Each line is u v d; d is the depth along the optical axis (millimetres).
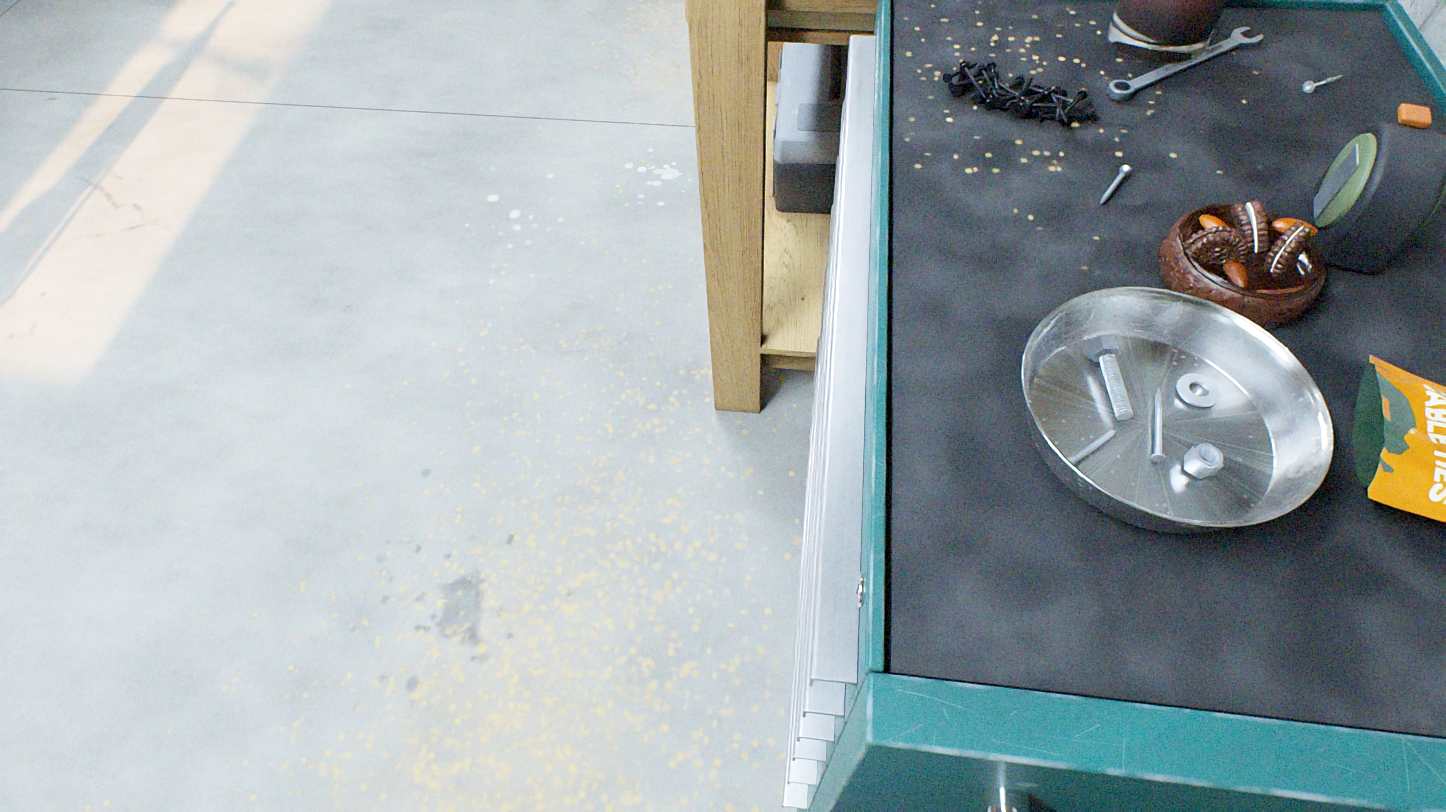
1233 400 433
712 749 1166
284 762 1172
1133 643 371
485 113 2084
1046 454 406
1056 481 421
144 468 1476
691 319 1650
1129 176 560
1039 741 340
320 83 2185
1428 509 388
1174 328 450
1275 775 330
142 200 1919
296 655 1264
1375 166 462
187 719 1211
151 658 1268
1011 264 513
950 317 489
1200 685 359
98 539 1393
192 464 1478
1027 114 604
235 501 1430
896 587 389
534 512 1400
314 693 1229
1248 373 433
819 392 761
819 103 1435
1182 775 331
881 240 519
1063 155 575
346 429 1514
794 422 1495
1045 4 693
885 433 433
